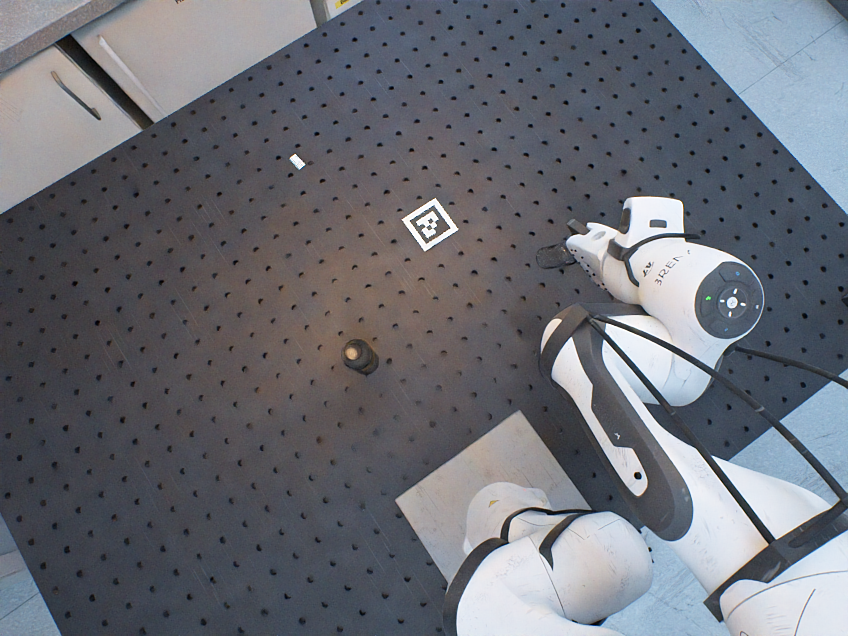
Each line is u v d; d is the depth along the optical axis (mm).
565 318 495
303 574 912
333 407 969
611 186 1054
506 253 1027
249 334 998
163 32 1150
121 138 1301
